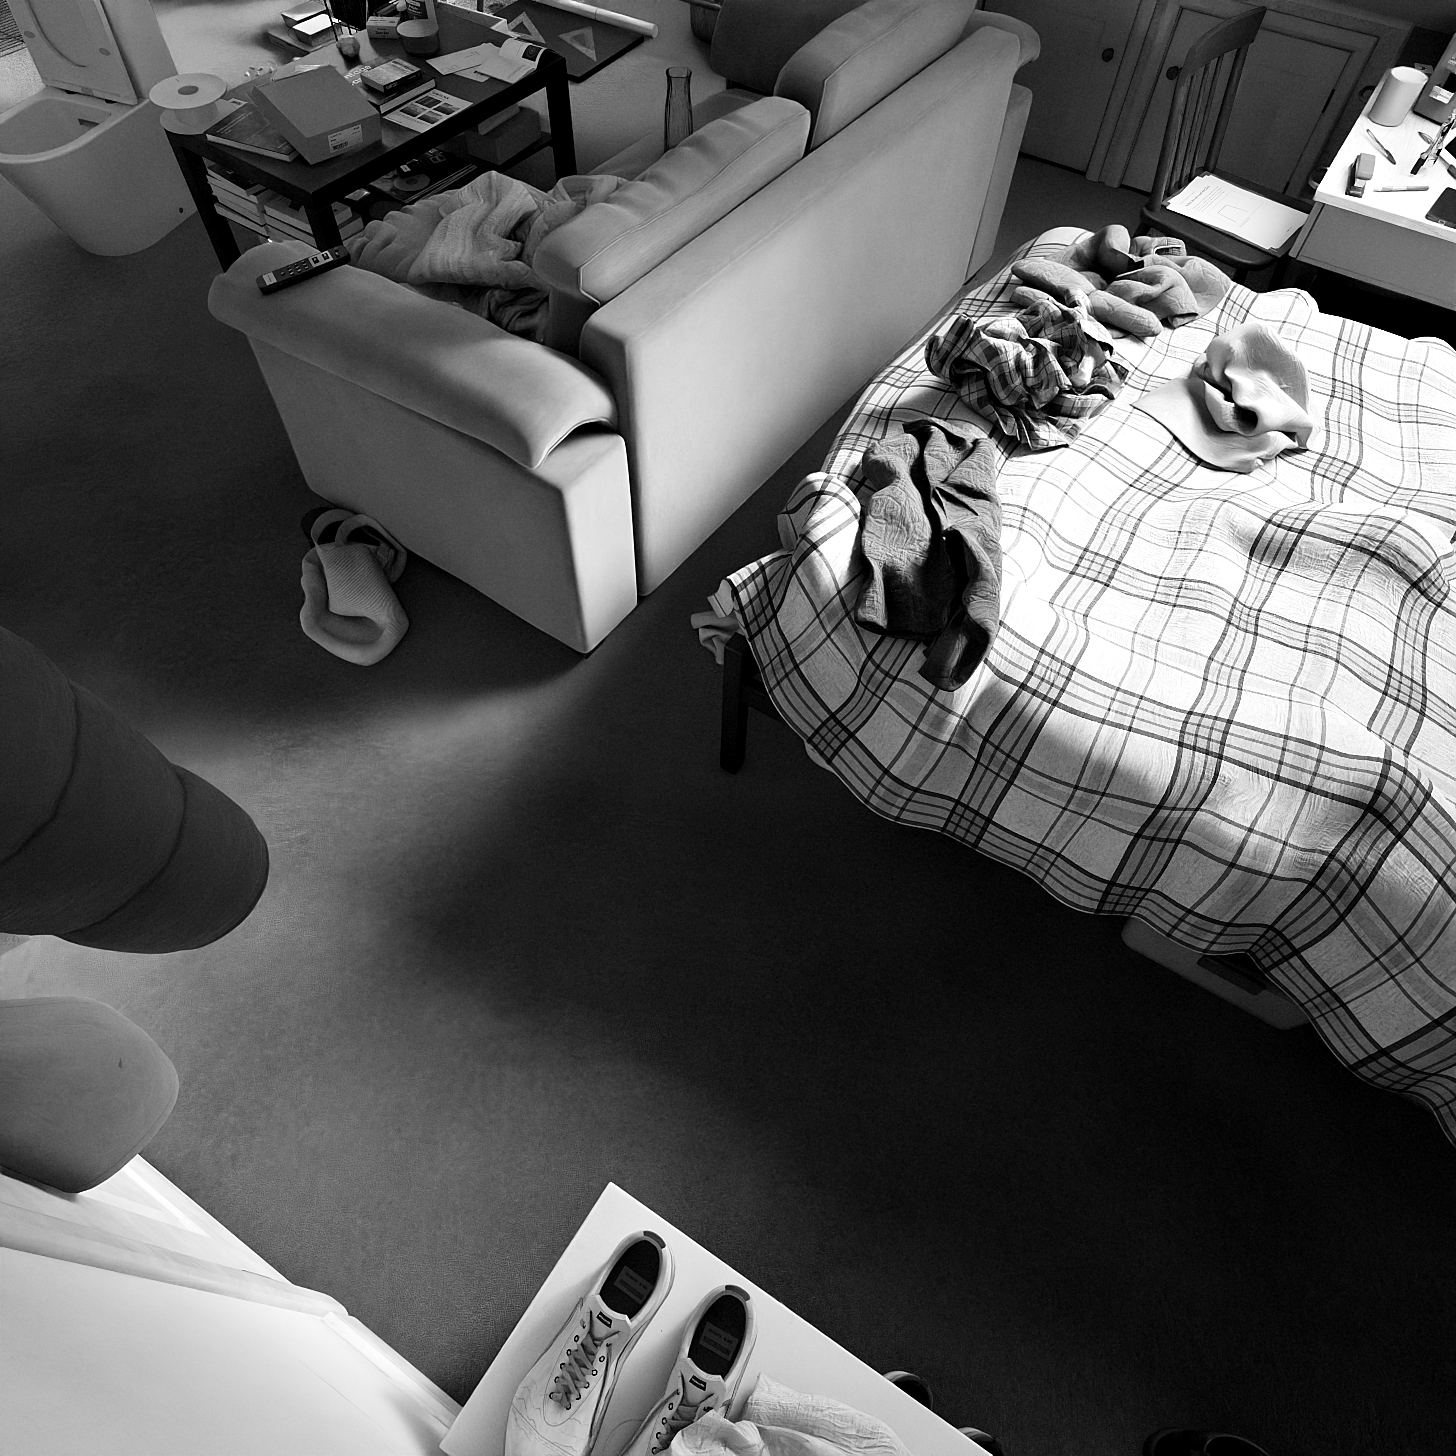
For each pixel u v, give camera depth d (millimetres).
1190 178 2701
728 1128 1744
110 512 2529
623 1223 1258
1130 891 1543
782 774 2150
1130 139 3419
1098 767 1508
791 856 2042
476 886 1985
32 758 642
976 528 1586
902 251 2540
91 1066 1048
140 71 2933
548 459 1873
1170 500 1804
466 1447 1126
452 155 3062
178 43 3970
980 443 1750
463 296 2178
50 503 2541
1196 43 2337
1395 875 1384
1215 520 1735
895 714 1605
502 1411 1146
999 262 3271
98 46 2843
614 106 3784
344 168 2626
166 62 3003
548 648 2324
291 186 2583
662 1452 1050
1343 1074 1826
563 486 1843
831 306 2357
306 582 2309
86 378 2816
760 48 2887
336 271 2037
